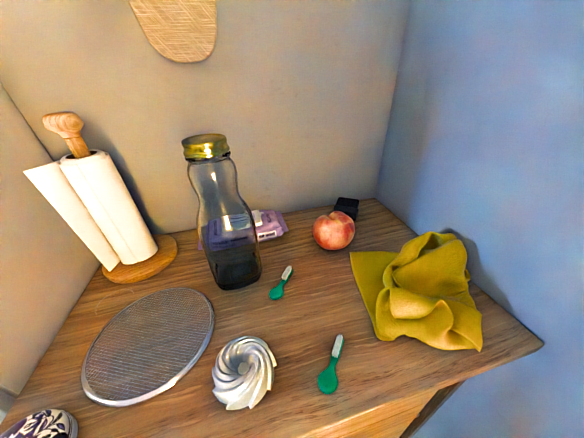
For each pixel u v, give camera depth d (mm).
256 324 375
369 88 531
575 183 276
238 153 533
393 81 536
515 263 357
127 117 441
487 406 454
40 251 384
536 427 370
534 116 302
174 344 353
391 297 327
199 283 451
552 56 276
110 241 443
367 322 372
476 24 350
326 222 476
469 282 430
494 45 332
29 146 399
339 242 479
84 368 323
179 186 539
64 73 385
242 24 410
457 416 539
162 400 294
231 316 389
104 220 415
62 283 414
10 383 307
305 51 458
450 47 396
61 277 414
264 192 607
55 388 309
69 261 438
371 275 449
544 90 288
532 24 288
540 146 302
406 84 508
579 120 264
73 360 338
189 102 454
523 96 310
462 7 365
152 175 510
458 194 432
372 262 478
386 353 331
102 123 435
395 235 553
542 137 298
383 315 350
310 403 286
